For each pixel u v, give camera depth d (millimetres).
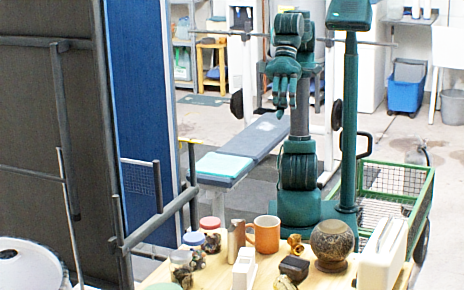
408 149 5071
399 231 1792
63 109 2319
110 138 2363
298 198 2273
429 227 3562
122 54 2723
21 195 2703
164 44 2618
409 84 5605
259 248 2028
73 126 2443
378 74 5881
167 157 2802
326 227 1886
